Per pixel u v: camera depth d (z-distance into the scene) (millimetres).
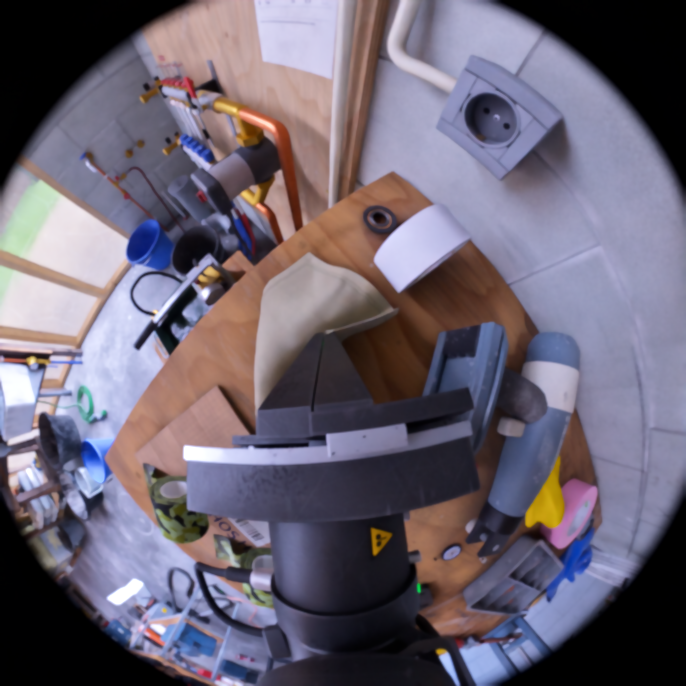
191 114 270
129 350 972
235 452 58
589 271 113
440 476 51
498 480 168
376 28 55
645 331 76
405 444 53
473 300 210
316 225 203
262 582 51
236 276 653
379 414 58
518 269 192
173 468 164
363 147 218
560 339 154
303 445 92
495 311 211
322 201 379
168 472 163
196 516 130
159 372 178
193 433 171
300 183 375
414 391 196
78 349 880
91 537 691
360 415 58
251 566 130
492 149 92
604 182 55
